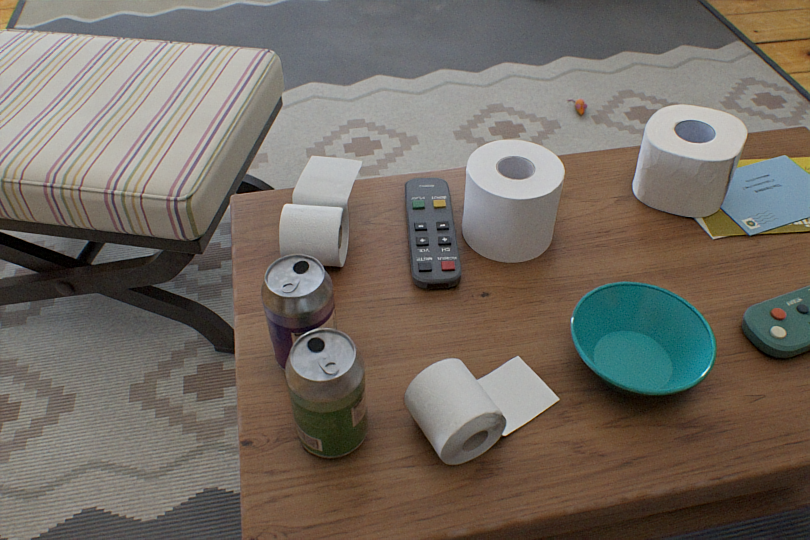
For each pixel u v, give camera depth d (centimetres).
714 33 216.1
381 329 75.8
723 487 64.4
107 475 111.3
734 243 85.4
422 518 60.9
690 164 82.9
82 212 101.7
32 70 120.5
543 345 74.3
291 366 57.7
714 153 82.6
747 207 89.3
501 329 75.8
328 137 176.2
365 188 92.6
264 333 75.3
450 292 79.6
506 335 75.2
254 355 73.3
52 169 101.0
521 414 68.1
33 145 104.9
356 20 220.7
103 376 124.9
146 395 122.1
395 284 80.4
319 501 61.9
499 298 79.0
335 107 185.8
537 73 198.3
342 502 61.9
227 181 108.7
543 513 61.2
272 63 124.0
